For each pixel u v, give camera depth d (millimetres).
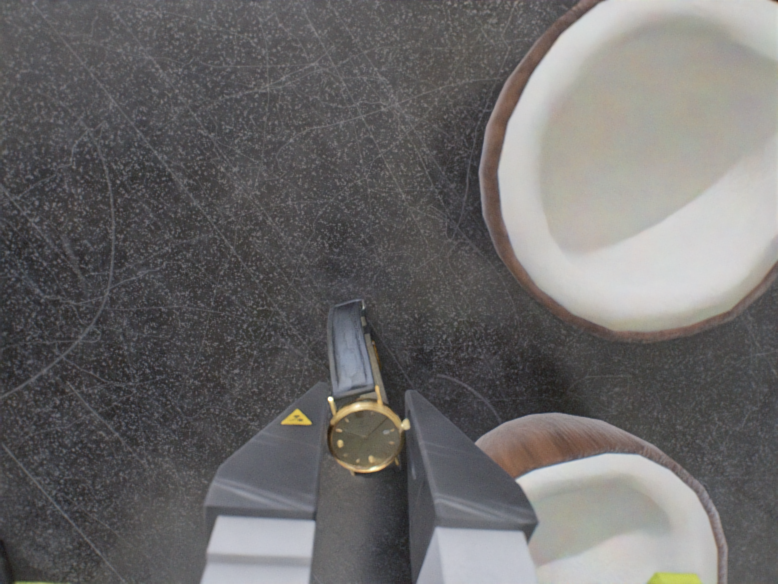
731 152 136
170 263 174
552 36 107
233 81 160
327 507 204
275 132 165
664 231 151
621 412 199
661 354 193
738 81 124
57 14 153
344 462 134
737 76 123
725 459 207
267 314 181
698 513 146
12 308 176
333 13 156
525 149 116
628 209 161
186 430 192
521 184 118
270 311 181
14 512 198
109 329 180
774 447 207
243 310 180
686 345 192
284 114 163
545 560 186
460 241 177
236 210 171
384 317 184
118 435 191
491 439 161
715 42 116
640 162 158
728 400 200
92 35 154
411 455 141
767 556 222
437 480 114
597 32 109
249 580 92
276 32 157
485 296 183
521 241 122
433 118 166
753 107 125
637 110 150
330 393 191
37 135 161
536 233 122
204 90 160
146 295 177
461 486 112
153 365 184
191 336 182
